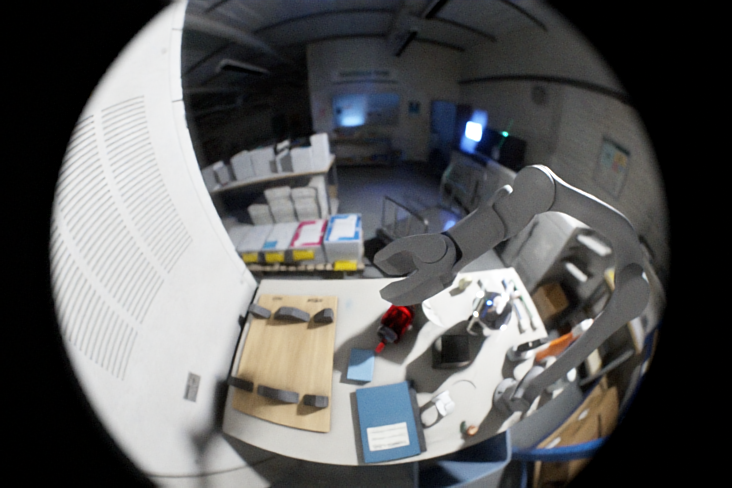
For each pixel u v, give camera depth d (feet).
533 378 0.674
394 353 1.459
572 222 2.434
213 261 1.378
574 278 3.869
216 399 0.946
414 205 9.266
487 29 2.794
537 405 0.692
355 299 1.925
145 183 0.541
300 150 5.104
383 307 1.835
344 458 0.745
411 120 12.804
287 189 6.181
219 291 1.429
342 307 1.855
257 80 13.858
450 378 1.209
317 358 1.407
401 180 12.084
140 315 0.490
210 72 6.236
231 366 1.350
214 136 23.695
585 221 0.321
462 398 1.042
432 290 0.846
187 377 0.738
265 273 6.064
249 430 0.822
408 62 8.999
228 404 0.965
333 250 5.310
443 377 1.228
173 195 0.842
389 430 0.907
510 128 6.630
